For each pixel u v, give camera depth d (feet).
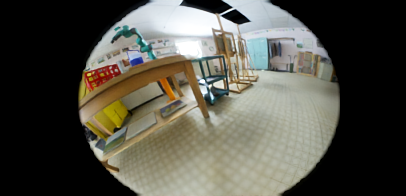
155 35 4.664
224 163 1.273
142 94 5.443
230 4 1.939
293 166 0.624
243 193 0.532
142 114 4.195
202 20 4.185
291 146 1.059
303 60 4.847
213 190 0.707
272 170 0.789
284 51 6.186
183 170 1.196
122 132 1.669
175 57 1.310
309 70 4.842
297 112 1.858
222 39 3.532
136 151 1.647
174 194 0.580
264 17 2.970
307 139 0.943
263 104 2.838
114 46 2.587
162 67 1.343
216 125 2.422
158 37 5.328
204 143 1.879
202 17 3.662
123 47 3.564
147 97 5.832
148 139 2.195
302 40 3.281
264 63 8.690
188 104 2.774
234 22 4.862
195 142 1.951
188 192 0.667
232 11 2.847
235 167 1.129
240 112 2.749
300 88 3.153
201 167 1.254
